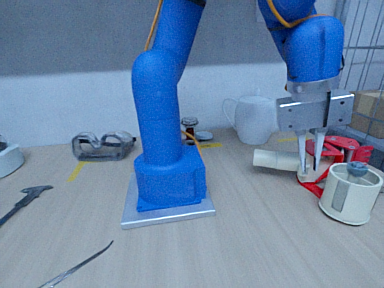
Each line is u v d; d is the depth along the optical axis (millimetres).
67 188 506
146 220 382
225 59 743
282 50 372
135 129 793
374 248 328
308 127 369
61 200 465
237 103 682
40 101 697
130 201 430
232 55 742
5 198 480
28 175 567
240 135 694
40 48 637
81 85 699
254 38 731
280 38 372
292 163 467
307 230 365
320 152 404
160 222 388
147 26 661
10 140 732
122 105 748
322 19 292
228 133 788
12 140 733
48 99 699
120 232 377
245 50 742
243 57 751
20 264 327
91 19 629
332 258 316
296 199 439
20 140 738
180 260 322
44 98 696
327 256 319
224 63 748
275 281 288
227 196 456
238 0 674
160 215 391
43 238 371
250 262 315
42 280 302
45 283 295
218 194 464
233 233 365
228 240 352
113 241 360
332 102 342
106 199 463
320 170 461
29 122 719
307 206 419
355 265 305
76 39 643
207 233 367
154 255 332
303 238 350
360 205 344
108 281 297
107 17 633
